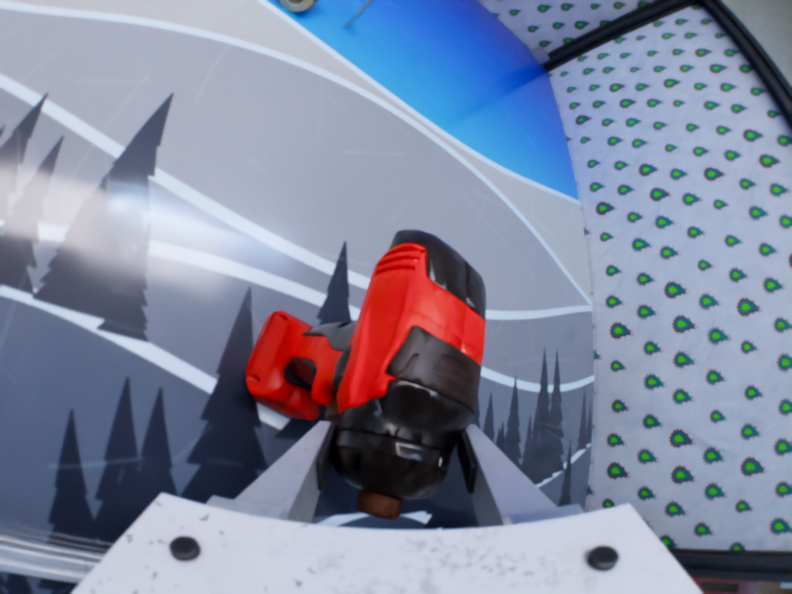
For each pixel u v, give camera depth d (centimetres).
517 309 50.2
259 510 7.8
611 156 70.2
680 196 55.5
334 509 28.3
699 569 32.4
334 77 36.8
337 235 33.7
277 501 8.7
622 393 59.2
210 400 24.1
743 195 43.6
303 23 35.2
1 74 13.3
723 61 44.7
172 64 24.7
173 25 24.6
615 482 54.6
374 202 37.2
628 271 63.6
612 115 70.6
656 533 44.0
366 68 40.3
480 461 11.5
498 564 5.0
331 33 37.7
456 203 45.7
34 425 14.8
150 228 23.0
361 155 37.2
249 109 29.6
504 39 74.3
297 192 31.7
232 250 27.2
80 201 19.3
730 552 30.5
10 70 13.8
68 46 17.4
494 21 74.4
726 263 46.2
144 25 22.5
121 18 20.7
